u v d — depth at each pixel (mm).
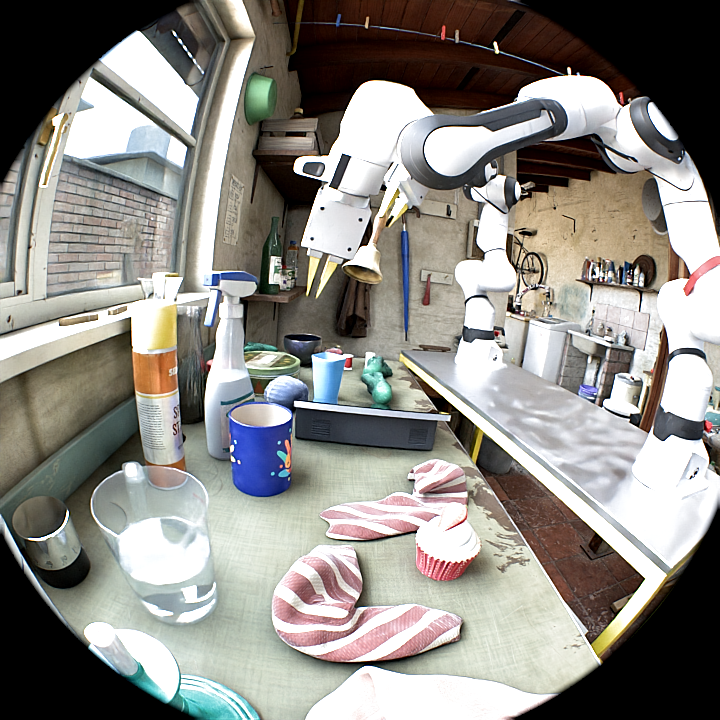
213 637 199
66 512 213
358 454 559
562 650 181
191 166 823
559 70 1247
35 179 281
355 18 1010
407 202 711
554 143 2463
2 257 1112
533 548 1431
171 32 779
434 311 2306
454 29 1083
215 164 858
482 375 1137
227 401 470
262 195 1369
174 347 375
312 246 512
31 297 332
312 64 1257
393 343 2344
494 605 257
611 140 376
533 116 321
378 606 263
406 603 267
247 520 367
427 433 576
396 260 2216
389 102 375
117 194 2235
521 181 4249
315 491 446
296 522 378
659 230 2492
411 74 1620
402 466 532
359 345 2336
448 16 971
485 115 325
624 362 3139
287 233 2141
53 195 328
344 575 272
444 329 2338
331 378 744
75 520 276
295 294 1436
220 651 187
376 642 202
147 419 362
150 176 4428
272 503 407
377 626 220
